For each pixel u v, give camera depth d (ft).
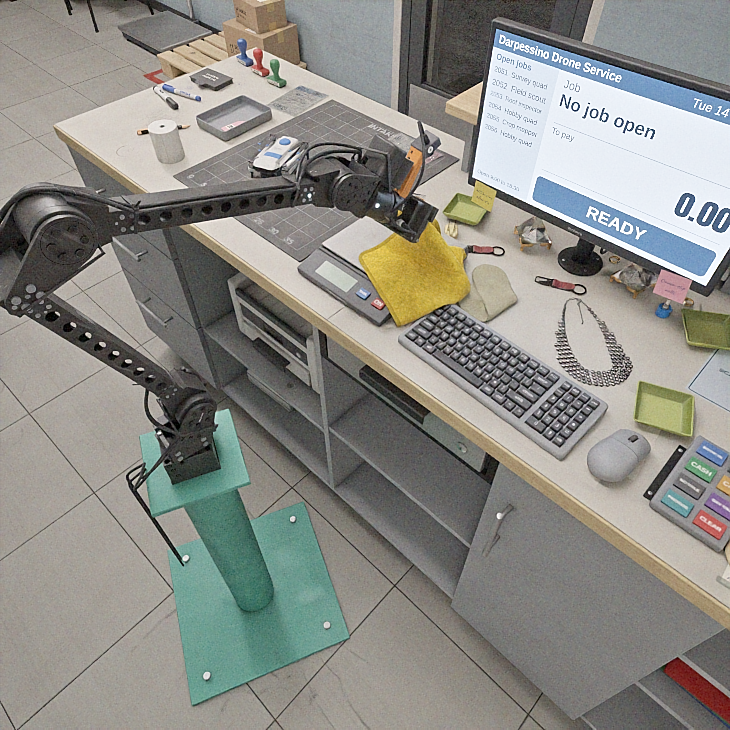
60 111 11.464
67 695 4.911
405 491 4.456
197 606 5.309
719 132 2.608
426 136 2.969
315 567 5.528
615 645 3.339
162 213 2.405
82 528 5.853
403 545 5.308
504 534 3.530
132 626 5.248
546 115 3.138
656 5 7.102
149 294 6.181
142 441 3.587
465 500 4.389
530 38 2.967
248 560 4.481
